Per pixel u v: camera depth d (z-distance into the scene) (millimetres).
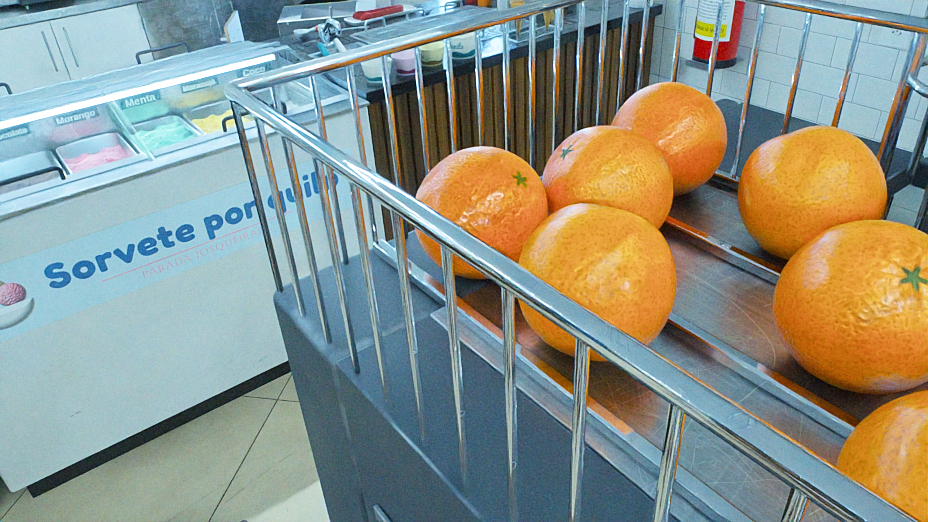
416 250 428
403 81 2167
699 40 2513
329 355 355
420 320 370
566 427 303
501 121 2526
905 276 271
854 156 353
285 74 343
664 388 152
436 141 2396
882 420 222
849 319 274
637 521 262
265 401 2299
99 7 3384
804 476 129
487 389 324
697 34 2515
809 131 367
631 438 285
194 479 2046
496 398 319
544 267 304
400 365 341
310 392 411
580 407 186
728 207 450
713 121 426
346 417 374
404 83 2169
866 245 279
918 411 214
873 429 222
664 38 2846
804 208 355
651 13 2732
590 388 321
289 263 358
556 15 439
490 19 405
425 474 298
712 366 329
